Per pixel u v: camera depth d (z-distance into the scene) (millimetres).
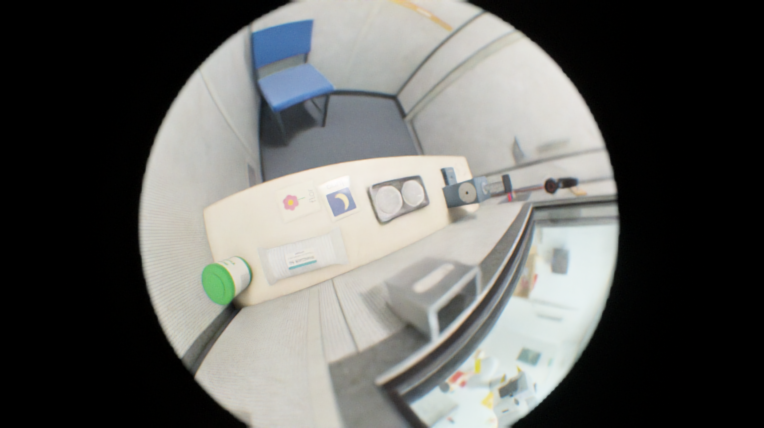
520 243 207
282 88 480
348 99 1136
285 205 304
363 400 53
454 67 609
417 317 107
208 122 161
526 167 575
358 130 1180
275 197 295
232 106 286
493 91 553
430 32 388
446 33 363
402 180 445
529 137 512
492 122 712
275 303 254
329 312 198
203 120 132
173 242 78
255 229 271
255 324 169
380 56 686
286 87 490
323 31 309
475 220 467
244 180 499
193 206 155
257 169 705
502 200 644
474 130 881
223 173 309
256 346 113
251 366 73
